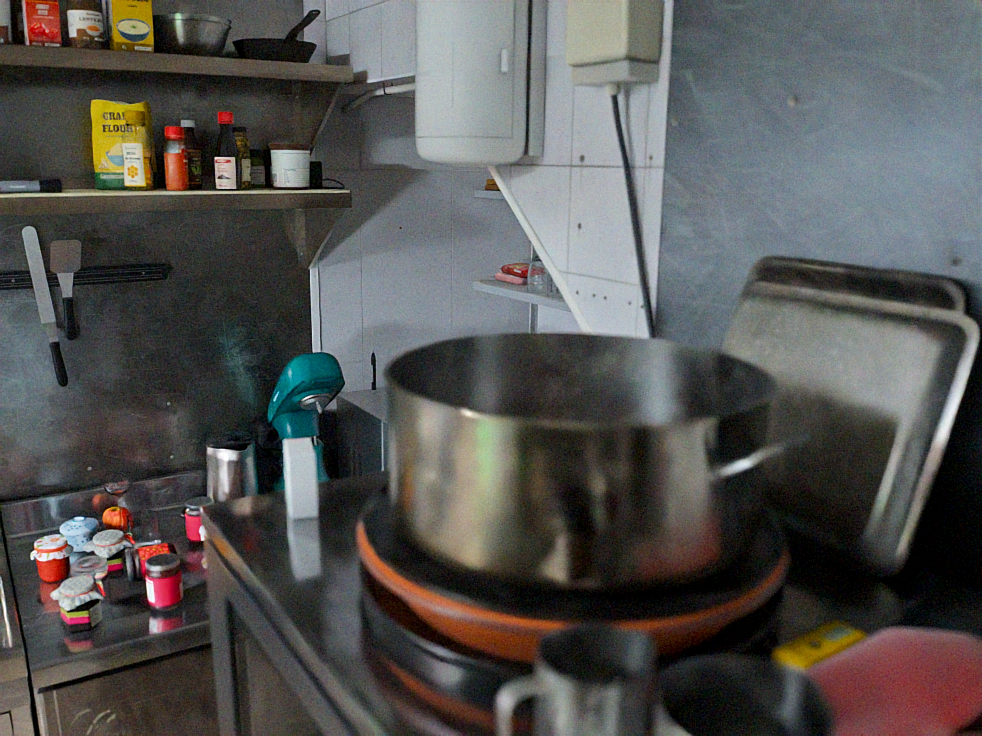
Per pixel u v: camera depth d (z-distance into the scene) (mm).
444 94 1539
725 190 1281
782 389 1102
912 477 965
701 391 1050
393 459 877
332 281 2618
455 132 1548
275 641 932
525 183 1712
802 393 1077
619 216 1489
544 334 1123
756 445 815
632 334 1496
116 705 1763
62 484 2306
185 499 2447
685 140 1337
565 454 735
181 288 2373
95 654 1709
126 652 1744
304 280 2566
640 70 1342
